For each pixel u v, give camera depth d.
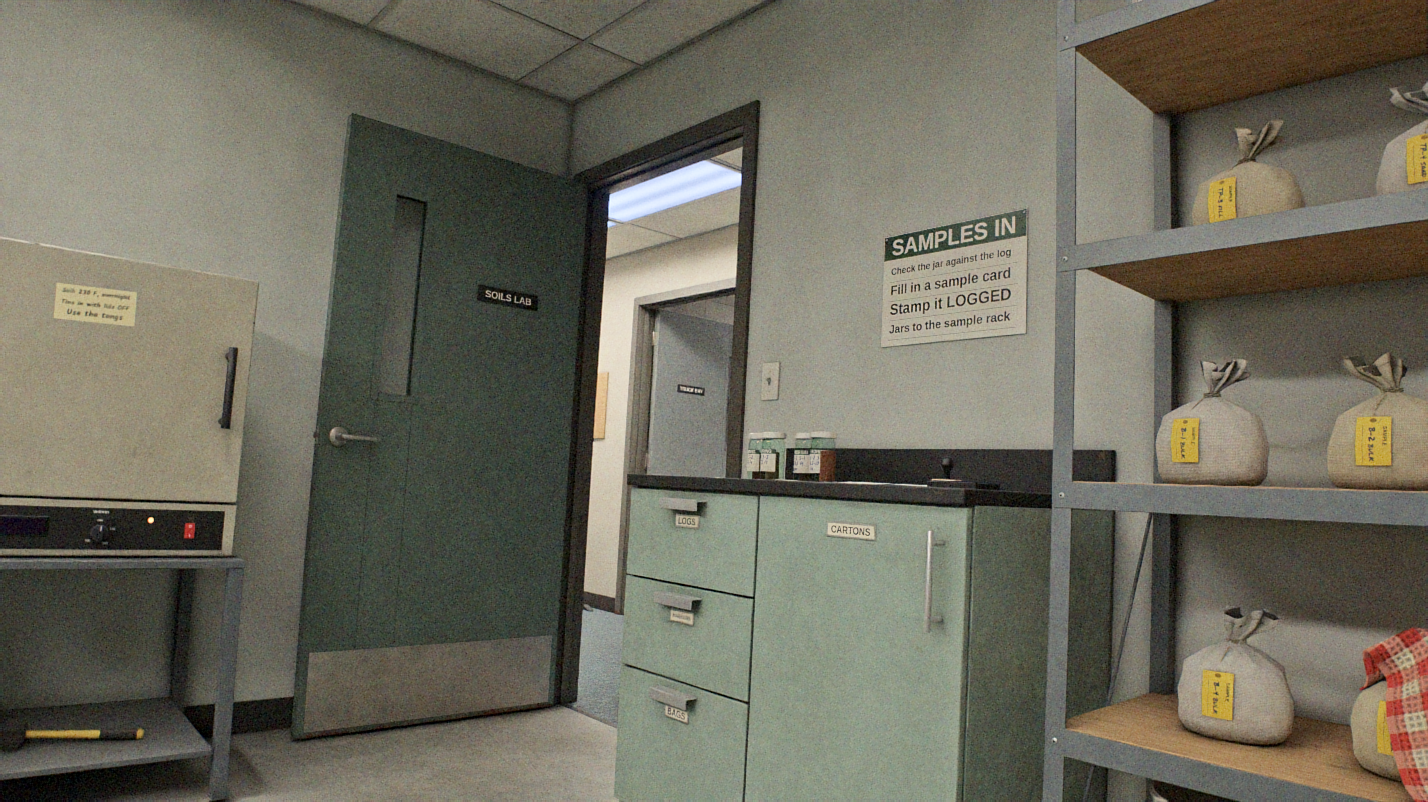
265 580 2.841
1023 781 1.564
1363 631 1.488
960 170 2.221
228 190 2.804
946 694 1.463
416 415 3.020
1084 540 1.744
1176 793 1.502
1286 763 1.242
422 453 3.030
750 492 1.891
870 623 1.595
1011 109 2.127
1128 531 1.817
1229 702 1.339
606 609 5.891
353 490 2.868
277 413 2.885
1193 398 1.747
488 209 3.227
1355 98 1.575
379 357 2.939
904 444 2.266
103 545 2.076
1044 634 1.627
